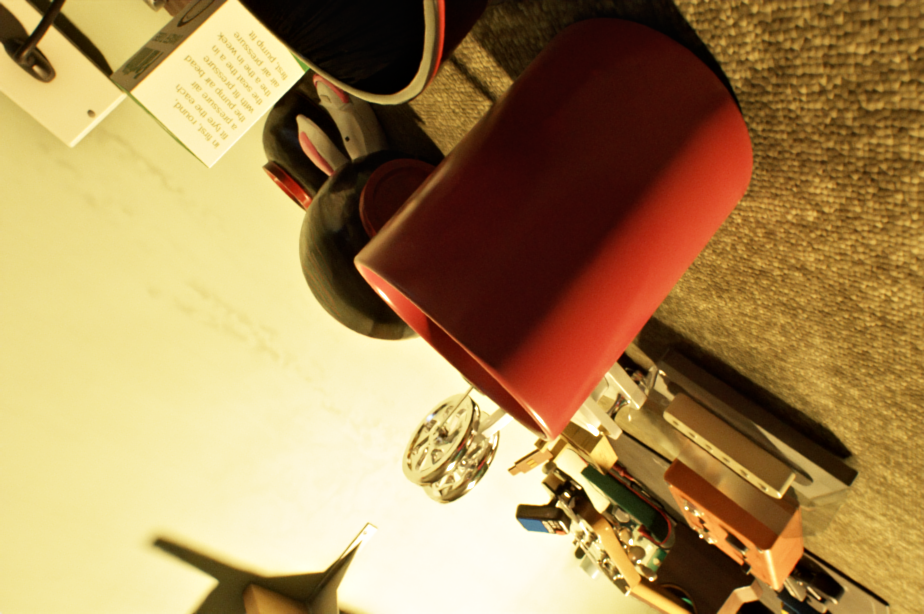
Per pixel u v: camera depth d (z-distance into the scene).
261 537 0.728
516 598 1.123
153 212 0.538
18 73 0.426
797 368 0.219
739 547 0.348
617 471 0.782
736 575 0.680
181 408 0.614
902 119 0.112
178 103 0.238
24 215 0.483
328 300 0.308
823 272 0.165
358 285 0.289
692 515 0.405
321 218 0.295
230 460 0.668
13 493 0.547
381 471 0.810
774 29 0.117
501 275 0.122
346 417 0.744
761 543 0.325
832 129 0.125
